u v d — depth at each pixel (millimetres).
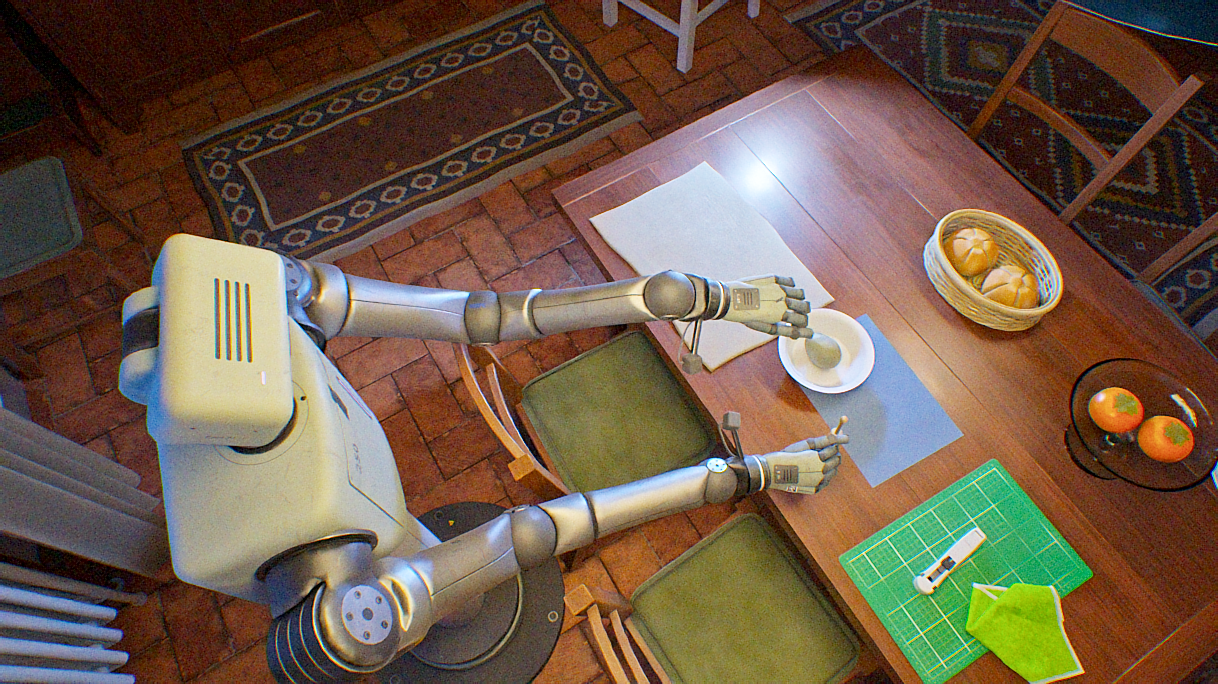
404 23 2994
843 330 1416
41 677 1474
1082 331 1432
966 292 1400
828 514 1275
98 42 2432
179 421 556
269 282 650
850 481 1301
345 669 699
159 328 584
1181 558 1232
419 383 2248
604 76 2829
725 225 1559
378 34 2968
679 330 1443
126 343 589
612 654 1050
